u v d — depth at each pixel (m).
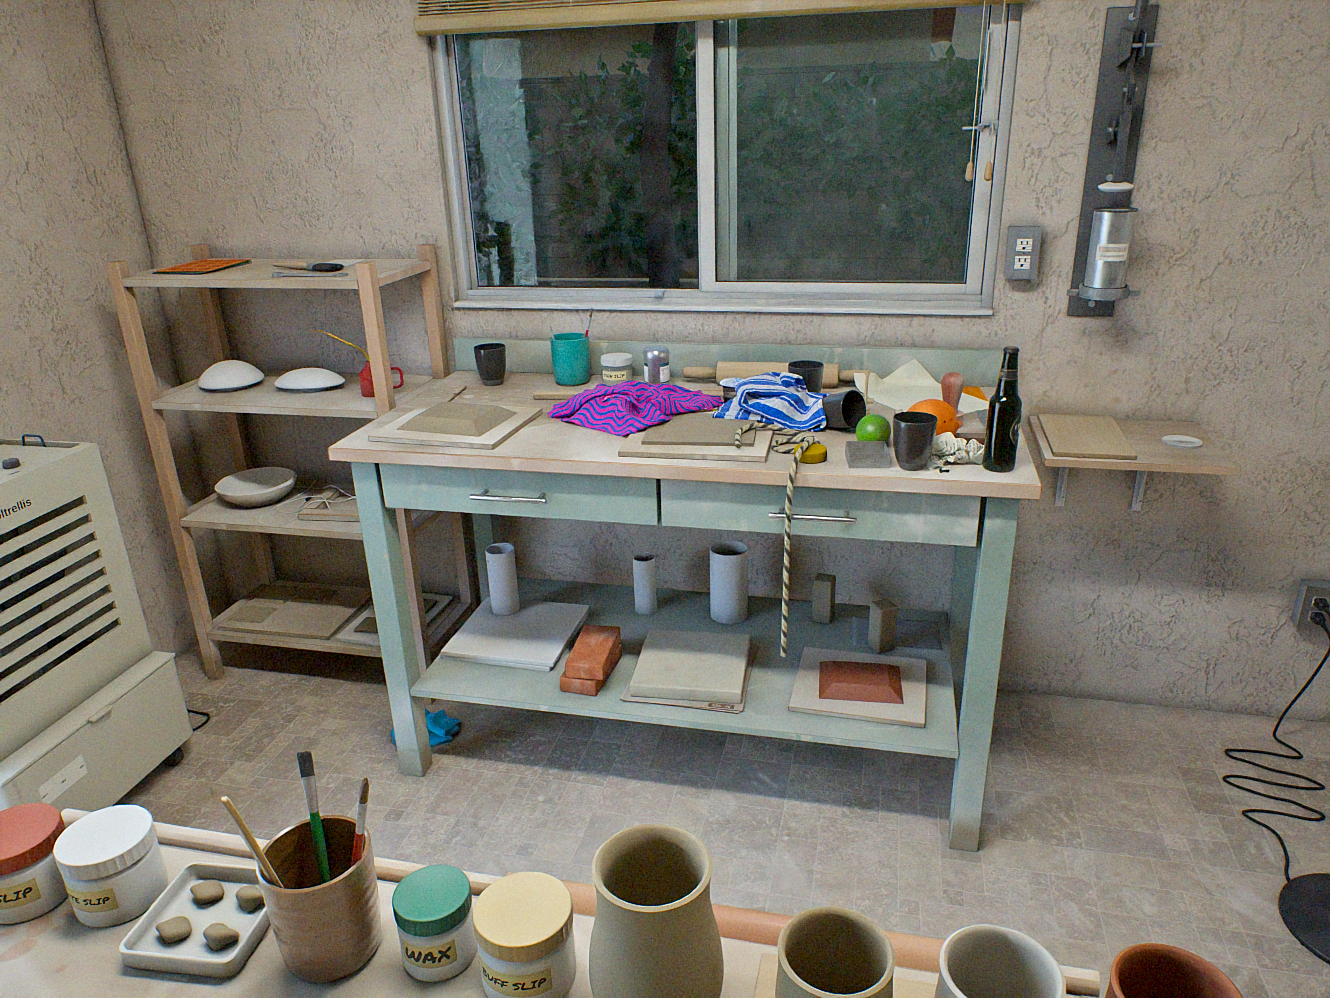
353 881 0.790
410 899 0.809
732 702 2.199
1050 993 0.683
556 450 1.999
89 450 2.191
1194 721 2.521
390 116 2.469
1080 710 2.582
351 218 2.600
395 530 2.194
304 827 0.844
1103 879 2.023
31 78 2.371
